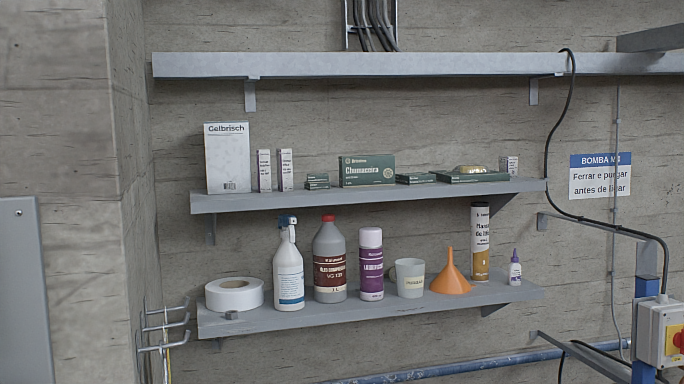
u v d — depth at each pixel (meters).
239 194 1.505
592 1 1.900
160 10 1.569
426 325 1.885
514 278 1.704
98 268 0.798
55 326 0.793
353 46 1.715
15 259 0.752
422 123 1.799
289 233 1.504
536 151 1.912
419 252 1.848
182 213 1.647
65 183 0.775
